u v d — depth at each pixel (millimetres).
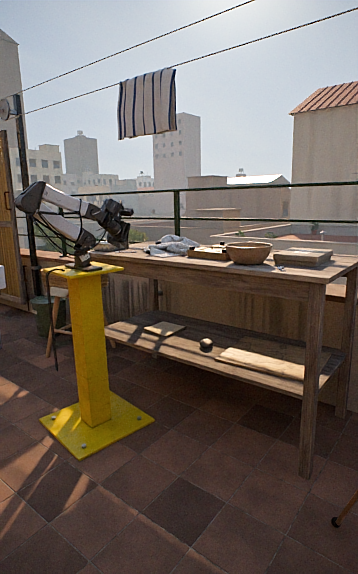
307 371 1189
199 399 1809
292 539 1048
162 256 1548
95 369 1535
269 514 1131
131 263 1613
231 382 1973
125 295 2490
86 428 1567
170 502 1185
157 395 1854
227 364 1474
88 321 1477
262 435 1518
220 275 1337
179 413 1691
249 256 1286
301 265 1287
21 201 1252
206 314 2094
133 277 2407
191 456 1400
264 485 1248
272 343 1657
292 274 1149
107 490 1241
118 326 1955
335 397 1717
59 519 1127
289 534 1062
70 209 1385
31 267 3059
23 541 1056
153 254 1609
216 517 1125
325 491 1217
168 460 1381
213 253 1461
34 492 1235
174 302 2227
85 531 1084
